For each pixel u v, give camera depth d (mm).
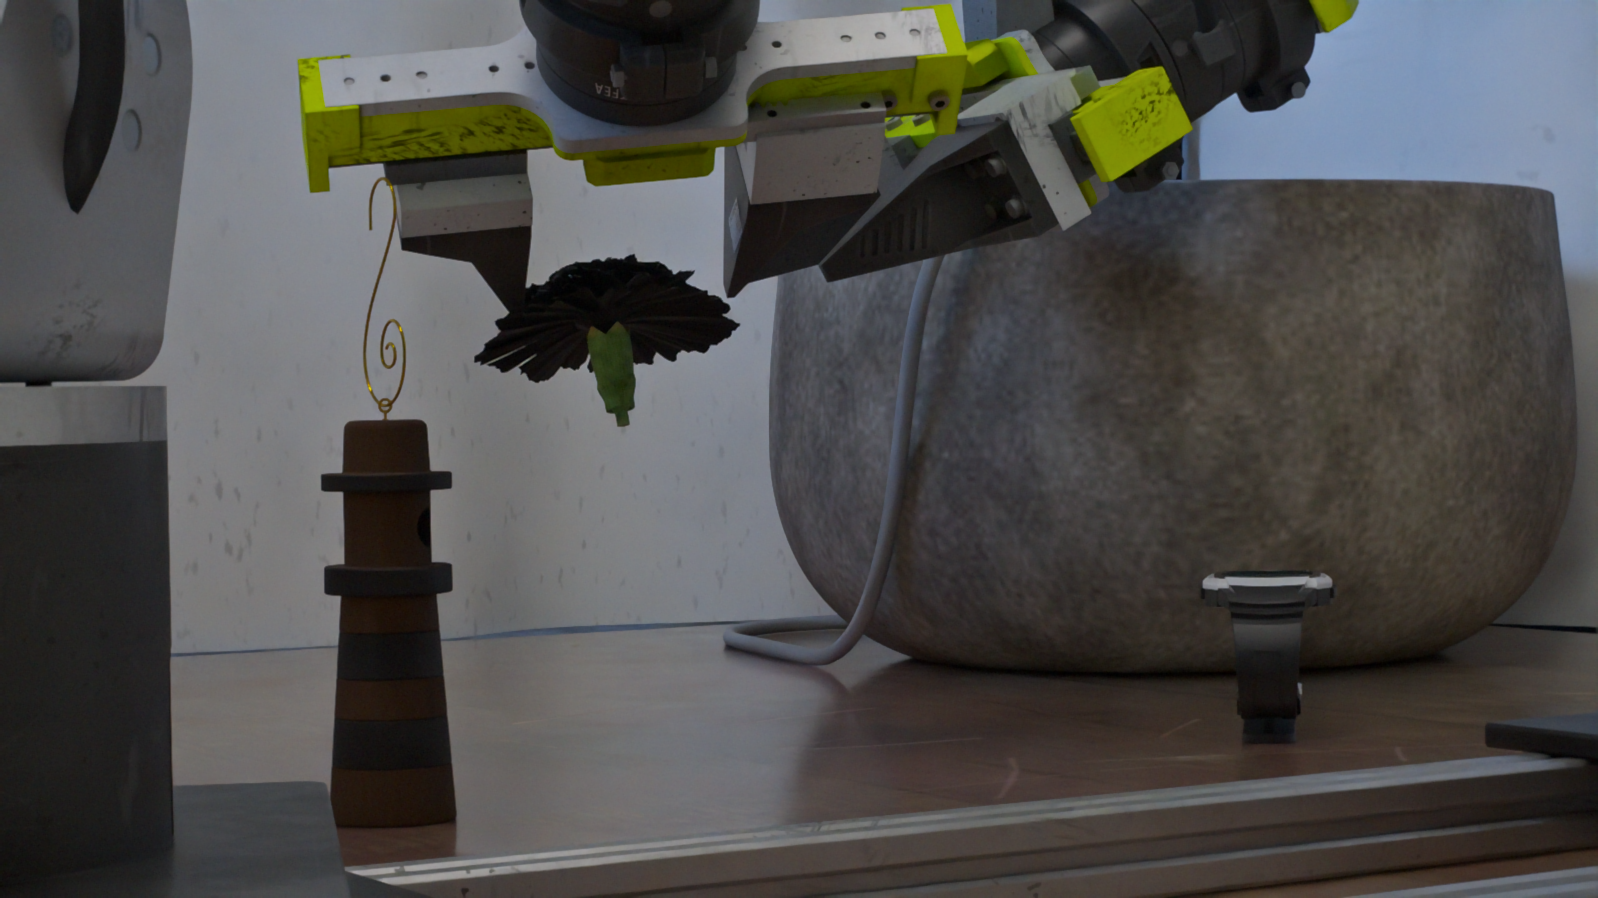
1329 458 1142
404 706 808
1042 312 1150
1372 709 1059
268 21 1400
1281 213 1144
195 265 1386
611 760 949
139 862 461
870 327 1194
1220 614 1157
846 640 1222
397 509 811
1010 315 1156
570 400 1502
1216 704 1085
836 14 1558
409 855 757
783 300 1262
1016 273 1156
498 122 899
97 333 480
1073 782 877
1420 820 712
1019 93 971
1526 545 1209
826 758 944
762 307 1533
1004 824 651
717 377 1526
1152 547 1145
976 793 856
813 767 922
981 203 977
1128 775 890
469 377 1453
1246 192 1143
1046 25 1028
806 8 1544
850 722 1046
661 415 1517
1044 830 656
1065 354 1146
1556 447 1214
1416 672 1192
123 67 471
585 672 1254
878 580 1193
